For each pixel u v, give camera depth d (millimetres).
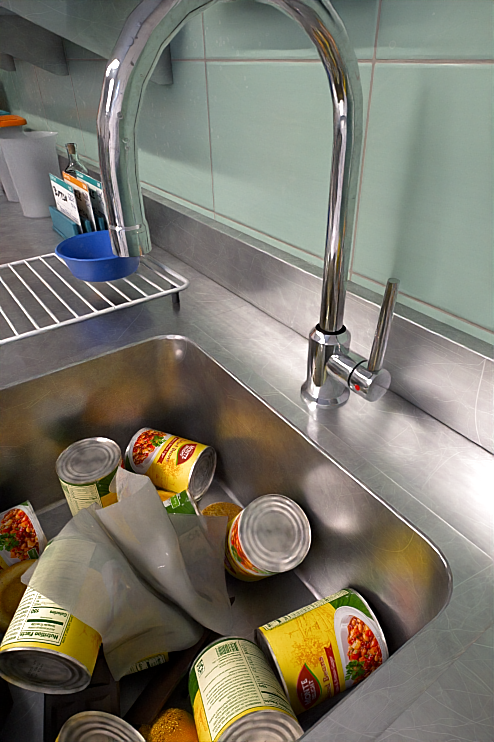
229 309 688
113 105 259
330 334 497
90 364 589
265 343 606
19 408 561
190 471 601
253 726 338
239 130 620
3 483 590
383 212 473
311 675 403
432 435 457
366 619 432
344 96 344
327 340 457
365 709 269
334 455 437
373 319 501
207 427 659
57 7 594
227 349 596
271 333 627
